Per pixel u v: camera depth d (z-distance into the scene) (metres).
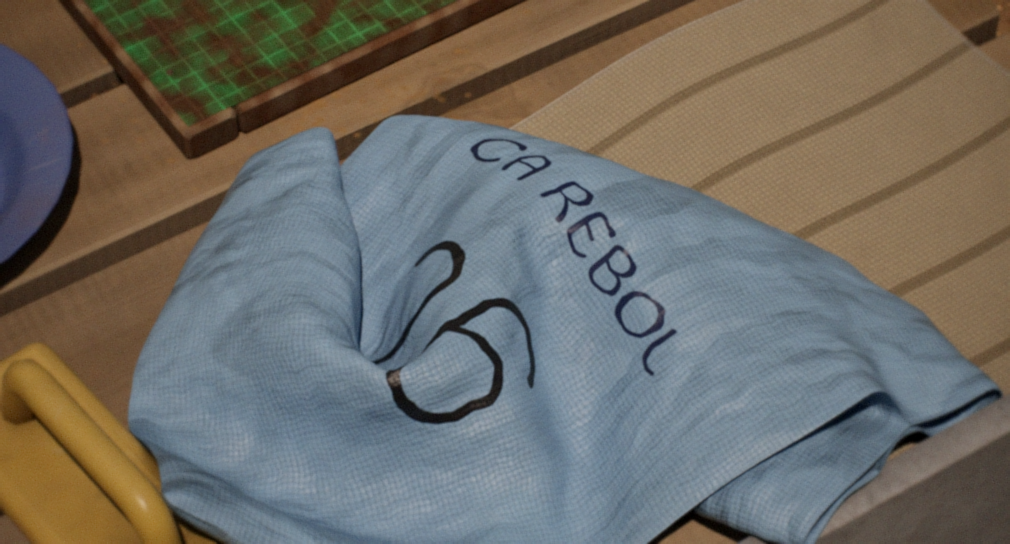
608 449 1.081
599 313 1.103
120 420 1.112
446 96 1.244
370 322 1.132
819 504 1.027
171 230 1.199
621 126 1.219
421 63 1.250
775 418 1.047
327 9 1.249
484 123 1.175
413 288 1.110
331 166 1.153
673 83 1.236
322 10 1.250
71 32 1.271
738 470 1.040
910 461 1.063
